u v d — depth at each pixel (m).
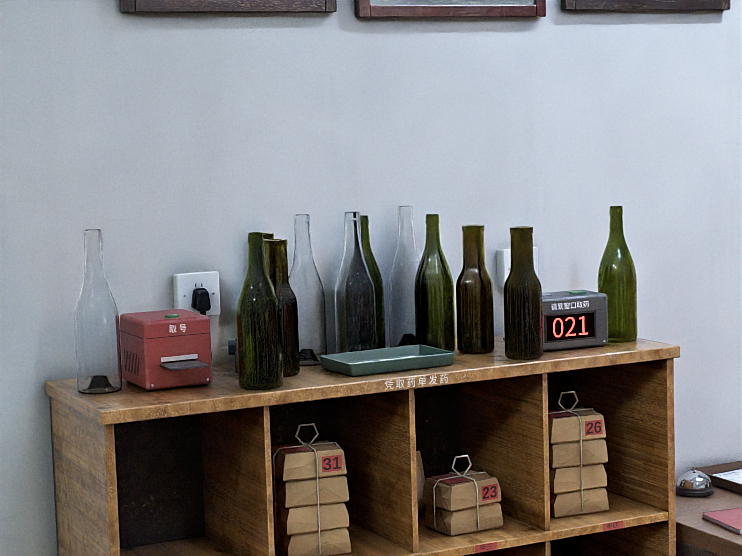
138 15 3.074
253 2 3.150
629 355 3.192
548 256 3.531
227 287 3.200
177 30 3.111
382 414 3.110
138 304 3.120
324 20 3.247
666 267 3.675
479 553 3.410
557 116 3.512
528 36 3.463
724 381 3.777
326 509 3.021
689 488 3.559
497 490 3.184
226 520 3.087
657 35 3.613
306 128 3.248
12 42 2.971
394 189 3.348
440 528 3.167
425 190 3.381
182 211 3.145
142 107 3.092
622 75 3.579
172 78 3.114
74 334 3.068
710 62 3.684
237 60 3.171
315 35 3.241
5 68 2.969
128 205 3.095
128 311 3.112
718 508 3.455
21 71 2.983
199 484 3.192
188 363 2.888
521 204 3.489
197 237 3.163
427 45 3.356
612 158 3.585
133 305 3.116
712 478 3.653
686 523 3.340
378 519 3.161
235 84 3.173
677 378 3.715
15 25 2.971
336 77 3.269
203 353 2.924
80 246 3.059
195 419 3.177
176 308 3.139
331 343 3.312
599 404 3.480
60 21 3.008
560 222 3.538
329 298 3.302
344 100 3.281
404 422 3.027
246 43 3.176
